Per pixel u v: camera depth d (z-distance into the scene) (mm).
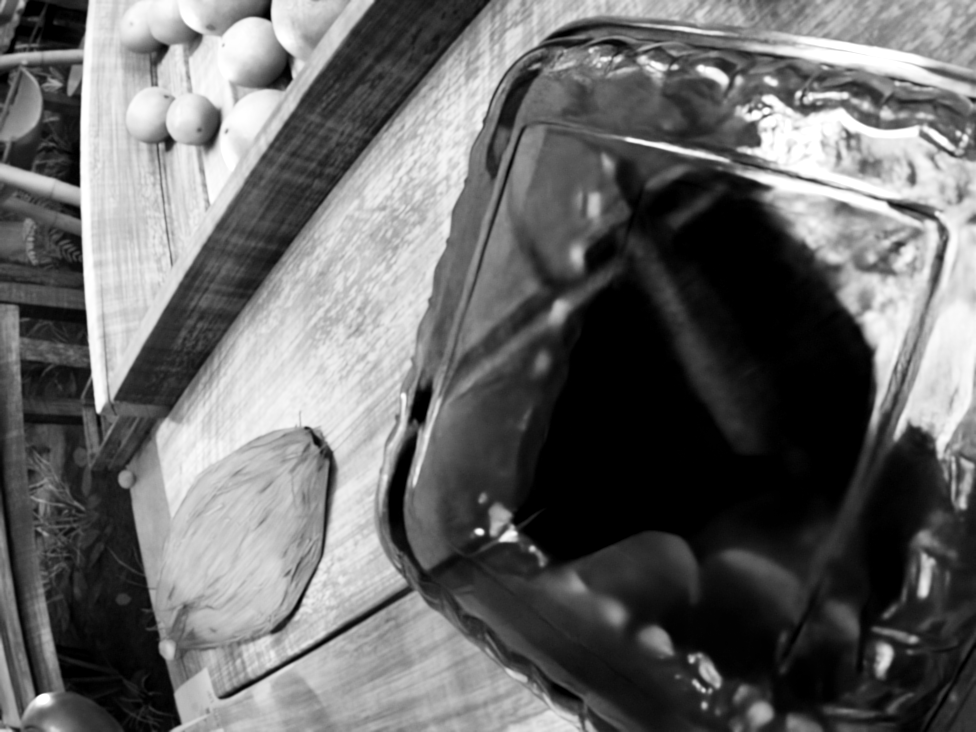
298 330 432
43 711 325
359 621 388
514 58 329
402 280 370
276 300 453
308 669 403
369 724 363
